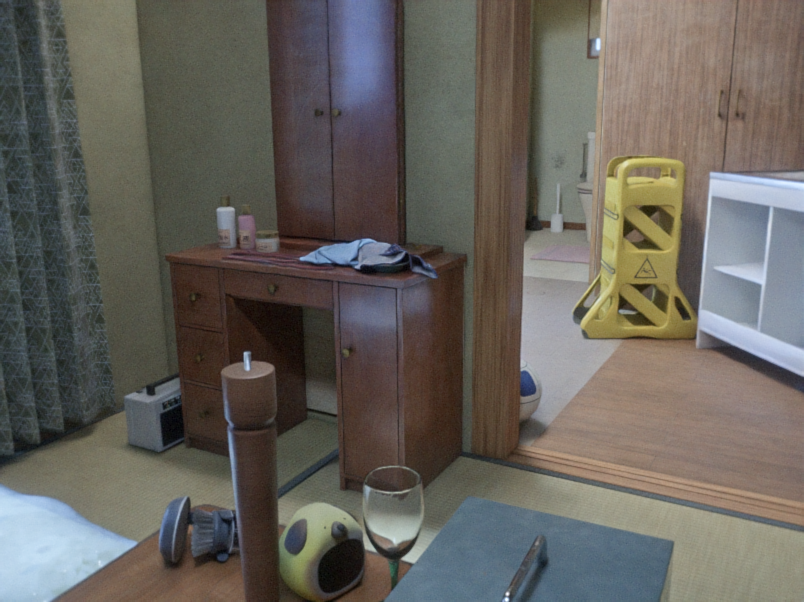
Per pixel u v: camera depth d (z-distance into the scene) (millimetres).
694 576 1694
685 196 3601
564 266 4985
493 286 2160
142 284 2735
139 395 2363
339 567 974
